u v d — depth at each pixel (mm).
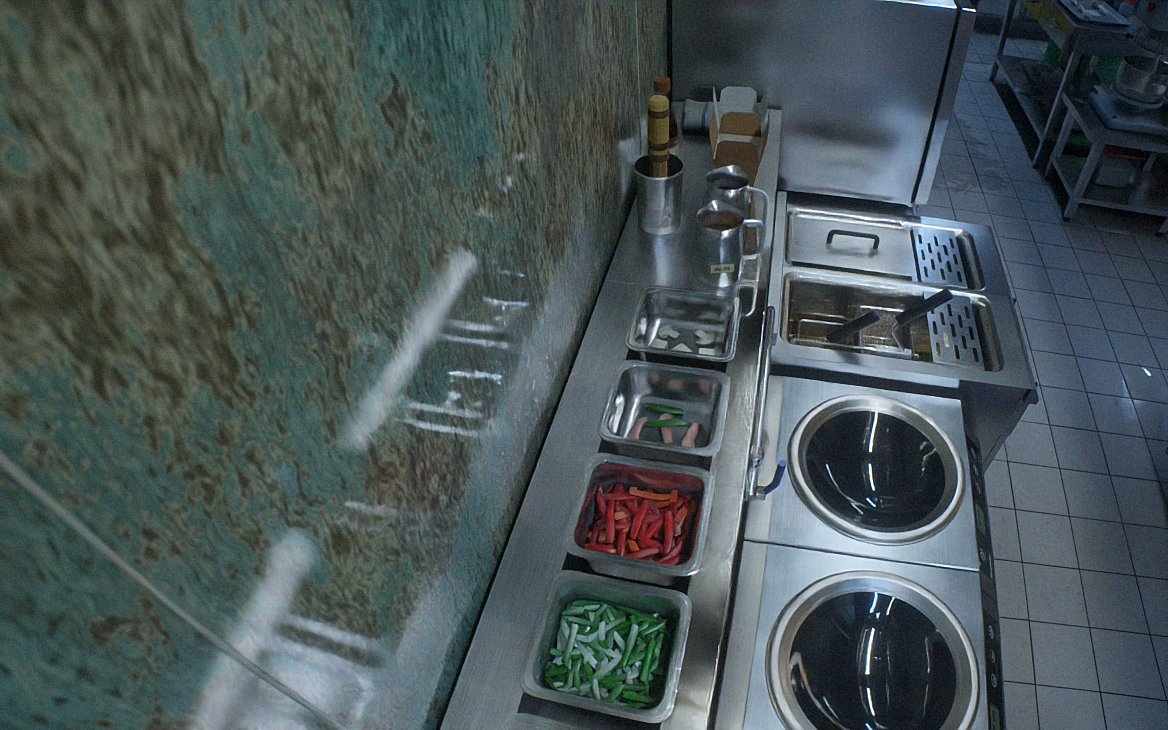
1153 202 2876
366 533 517
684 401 1057
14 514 227
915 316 1295
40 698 241
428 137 527
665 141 1155
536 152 782
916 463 1275
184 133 290
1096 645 1662
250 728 387
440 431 632
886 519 1193
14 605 229
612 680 748
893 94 1510
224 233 329
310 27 363
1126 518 1924
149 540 300
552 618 784
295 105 365
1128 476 2031
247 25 314
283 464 405
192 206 304
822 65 1511
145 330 286
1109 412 2226
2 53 198
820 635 1058
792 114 1626
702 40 1547
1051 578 1825
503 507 845
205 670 345
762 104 1369
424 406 592
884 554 1115
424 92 507
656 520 886
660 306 1177
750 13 1467
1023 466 2114
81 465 258
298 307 400
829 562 1117
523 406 871
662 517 890
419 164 520
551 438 959
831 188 1748
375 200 467
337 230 428
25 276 222
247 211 343
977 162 3471
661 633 782
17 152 211
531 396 898
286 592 419
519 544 845
